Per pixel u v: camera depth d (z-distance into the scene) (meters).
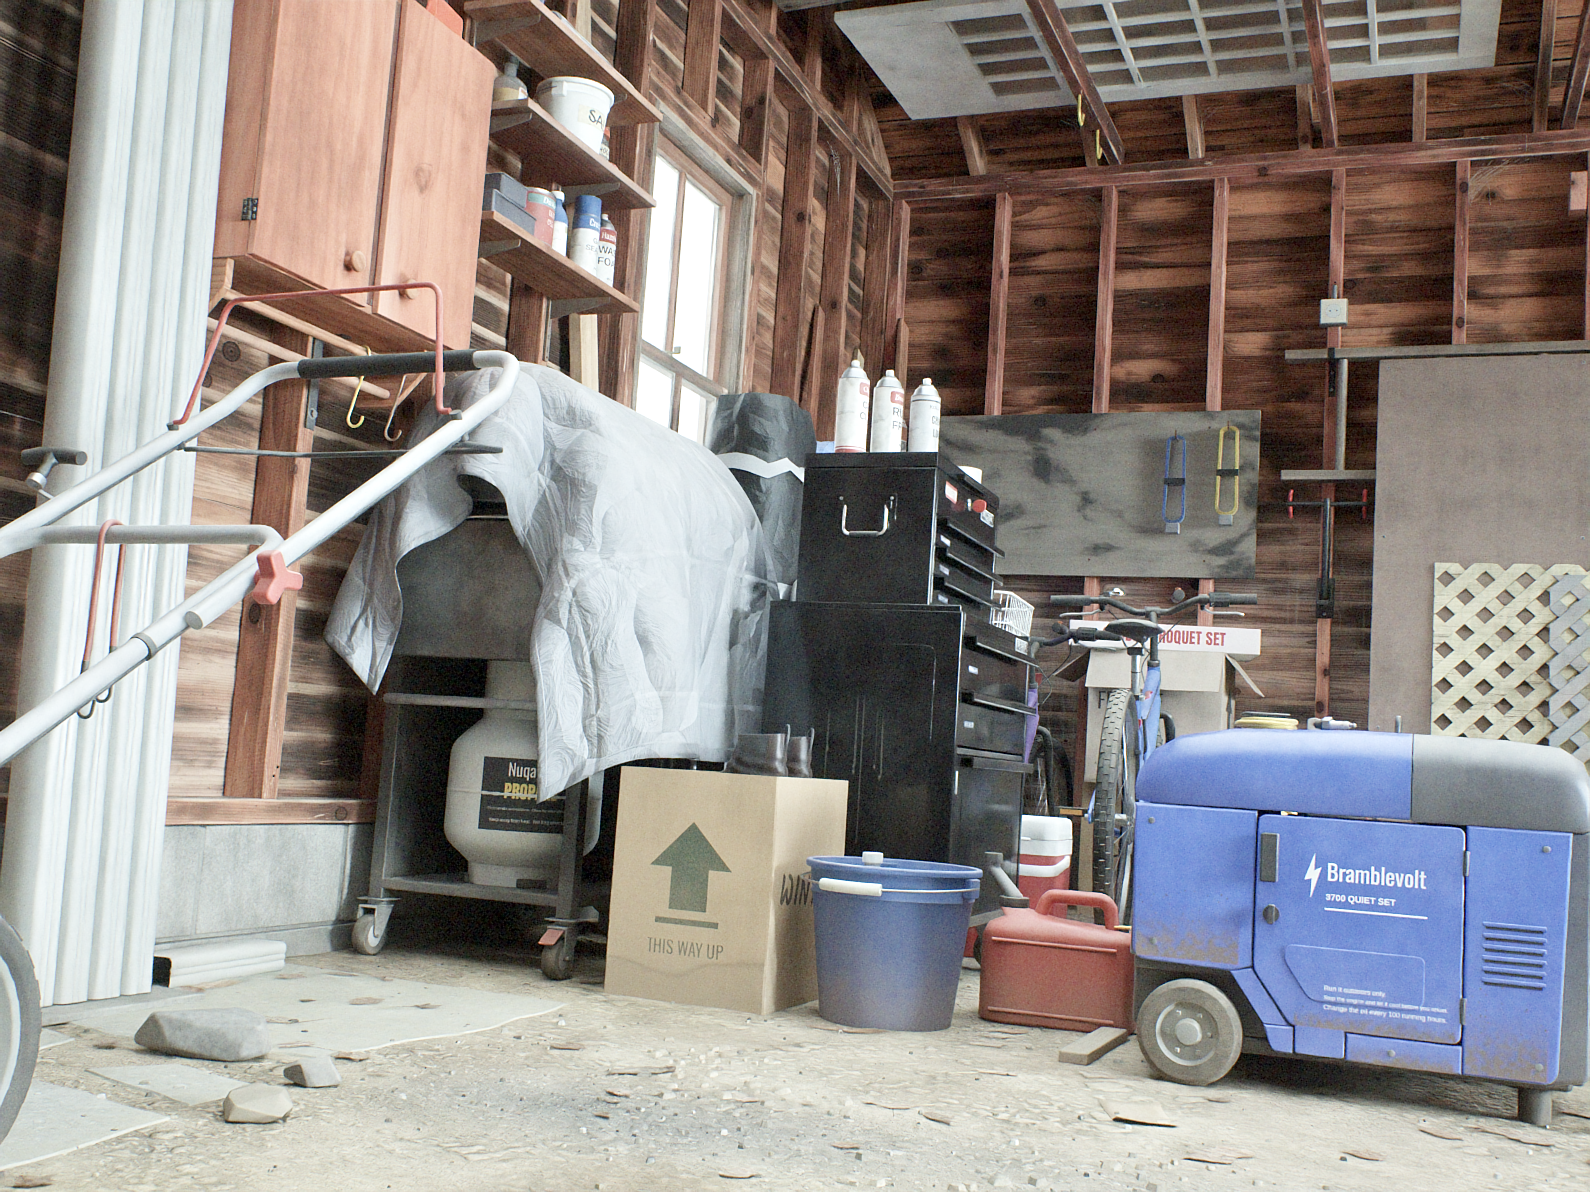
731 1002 2.694
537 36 3.523
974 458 5.938
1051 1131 1.921
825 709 3.180
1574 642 4.958
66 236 2.343
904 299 6.235
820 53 5.449
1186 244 5.862
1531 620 5.035
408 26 2.894
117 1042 2.058
